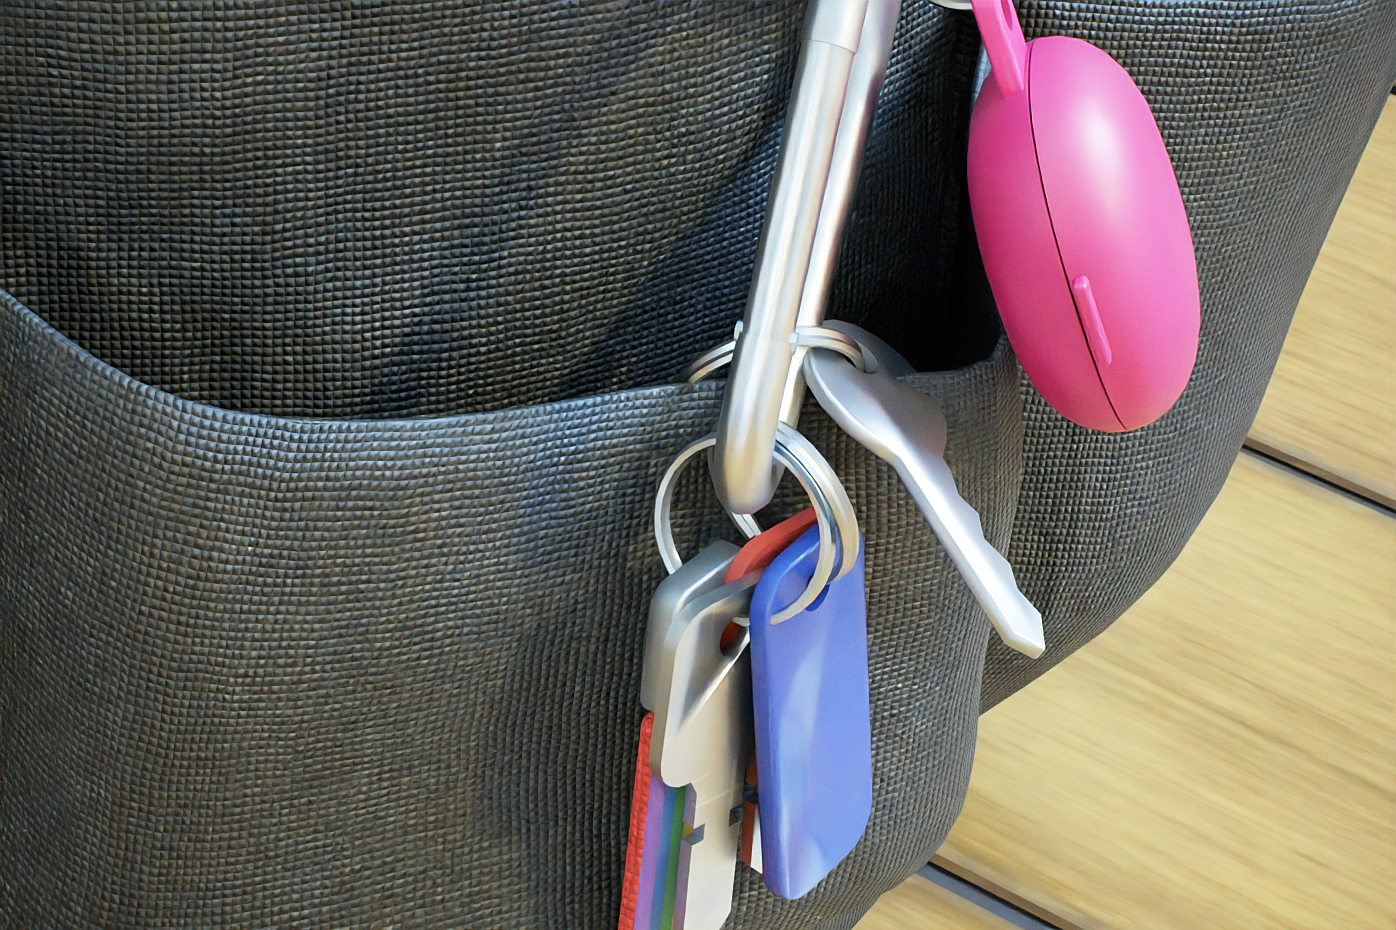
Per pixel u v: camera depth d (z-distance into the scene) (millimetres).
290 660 490
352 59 482
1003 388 516
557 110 497
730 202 520
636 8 495
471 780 515
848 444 515
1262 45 561
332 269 499
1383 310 813
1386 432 776
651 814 513
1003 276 502
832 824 530
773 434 482
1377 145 869
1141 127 507
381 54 483
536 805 522
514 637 507
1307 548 742
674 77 503
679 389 503
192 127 481
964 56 544
